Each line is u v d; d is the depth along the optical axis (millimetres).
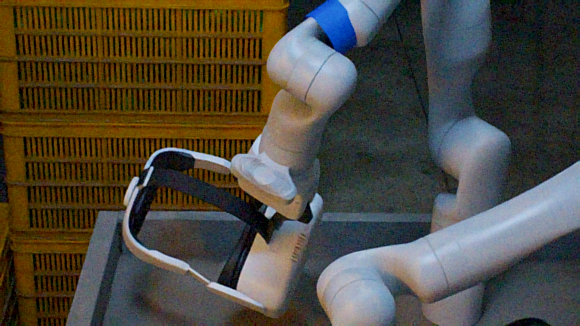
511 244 1261
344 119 3977
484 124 1701
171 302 1861
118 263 1949
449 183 3629
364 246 1980
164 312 1838
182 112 2529
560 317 1860
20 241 2669
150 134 2553
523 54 4492
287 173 1491
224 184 2622
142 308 1845
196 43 2454
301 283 1917
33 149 2562
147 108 2523
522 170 3715
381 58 4417
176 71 2513
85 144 2603
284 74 1370
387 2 1400
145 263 1952
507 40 4603
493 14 4831
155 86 2496
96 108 2519
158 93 2507
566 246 1994
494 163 1688
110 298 1865
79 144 2595
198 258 1969
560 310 1877
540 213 1262
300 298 1881
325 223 1955
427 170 3695
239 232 1958
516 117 4032
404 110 4050
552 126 3983
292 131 1438
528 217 1263
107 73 2480
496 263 1265
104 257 1839
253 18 2431
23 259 2700
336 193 3555
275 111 1442
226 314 1838
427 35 1599
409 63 4391
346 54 4438
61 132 2543
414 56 4443
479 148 1668
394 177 3650
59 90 2498
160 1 2405
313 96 1365
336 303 1247
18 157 2570
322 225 1957
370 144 3830
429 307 1832
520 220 1263
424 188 3598
